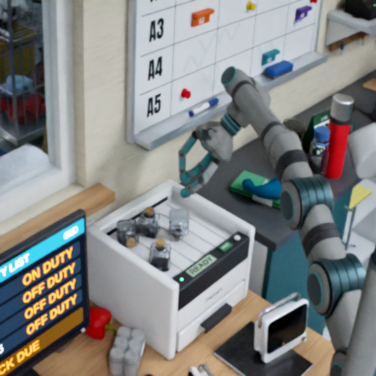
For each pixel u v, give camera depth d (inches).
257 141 96.23
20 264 56.84
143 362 70.90
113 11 65.18
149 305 69.74
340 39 105.36
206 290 71.49
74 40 64.61
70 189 72.05
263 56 88.57
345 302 51.70
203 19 75.39
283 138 58.53
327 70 107.05
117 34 66.95
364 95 112.46
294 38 93.63
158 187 79.88
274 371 70.58
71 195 71.16
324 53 103.99
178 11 71.92
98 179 73.52
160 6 69.34
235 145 93.44
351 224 92.12
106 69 67.75
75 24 63.60
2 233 65.20
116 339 68.90
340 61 109.61
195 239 75.15
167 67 74.29
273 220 80.98
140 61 70.38
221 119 70.22
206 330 72.65
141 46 69.56
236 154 92.83
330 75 108.59
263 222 80.51
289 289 87.24
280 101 98.70
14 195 66.83
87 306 66.76
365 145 33.11
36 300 60.26
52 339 64.26
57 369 69.16
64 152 70.19
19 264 56.74
